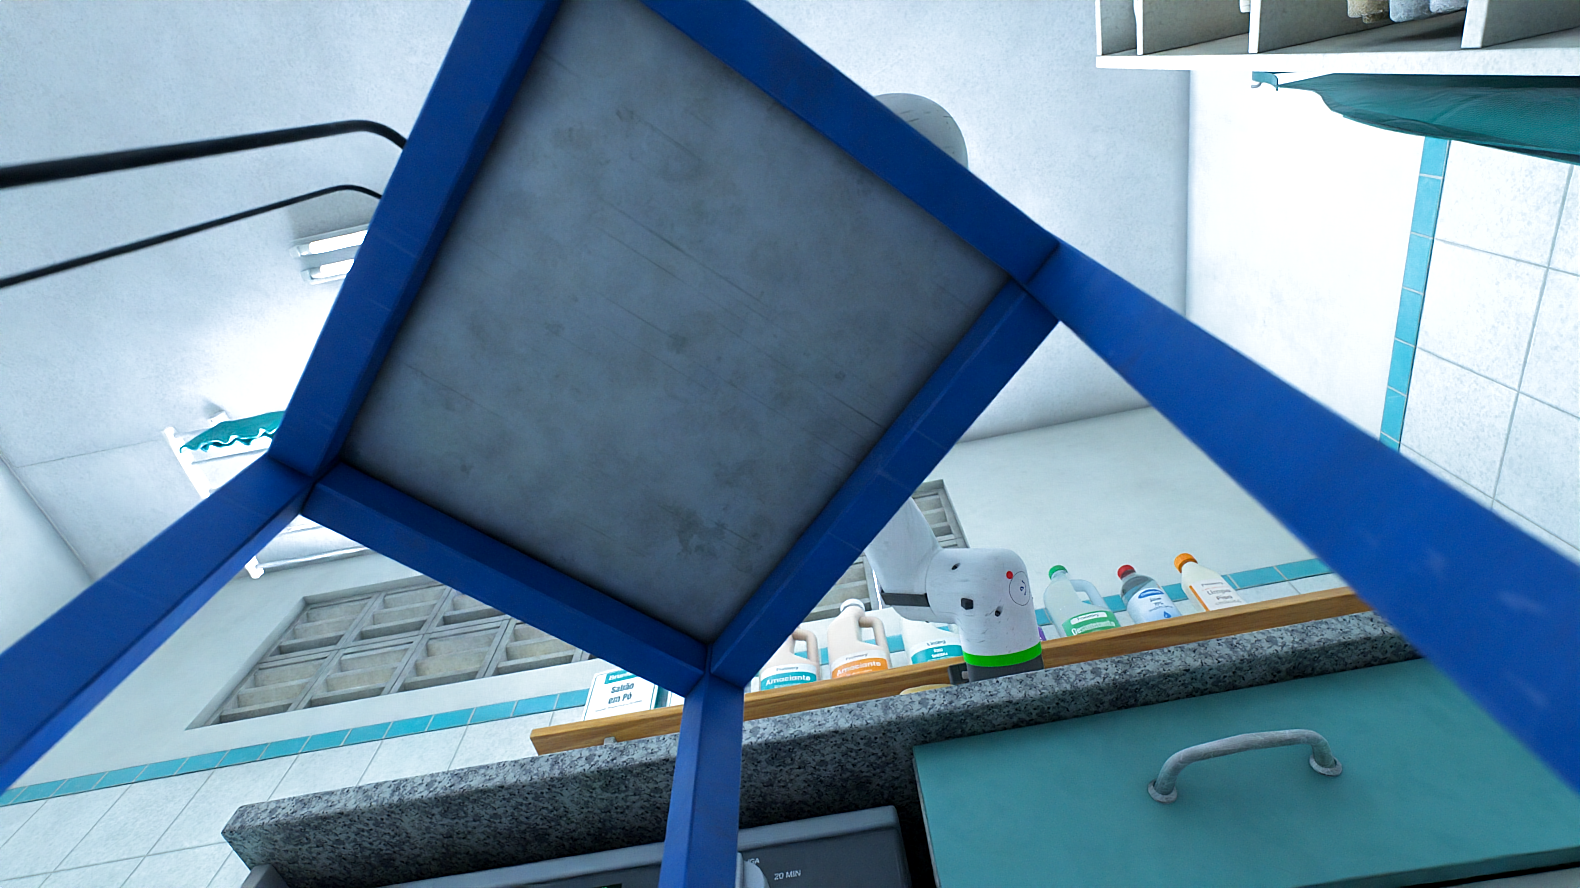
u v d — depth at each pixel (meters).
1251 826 0.546
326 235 1.966
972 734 0.669
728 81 0.380
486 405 0.450
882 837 0.633
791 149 0.394
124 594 0.324
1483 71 0.674
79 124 1.870
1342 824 0.535
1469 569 0.153
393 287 0.388
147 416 2.203
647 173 0.397
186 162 1.914
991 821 0.589
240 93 1.851
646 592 0.511
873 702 0.682
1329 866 0.512
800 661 1.421
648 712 1.283
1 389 2.155
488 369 0.440
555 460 0.467
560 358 0.439
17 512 2.263
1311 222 1.548
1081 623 1.363
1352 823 0.534
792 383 0.450
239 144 0.290
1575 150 0.628
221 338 2.111
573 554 0.496
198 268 2.027
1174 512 1.817
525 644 1.911
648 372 0.444
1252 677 0.651
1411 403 1.360
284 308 2.080
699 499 0.481
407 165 0.363
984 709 0.656
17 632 2.203
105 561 2.409
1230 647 0.656
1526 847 0.500
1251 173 1.722
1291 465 0.202
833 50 1.853
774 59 0.349
